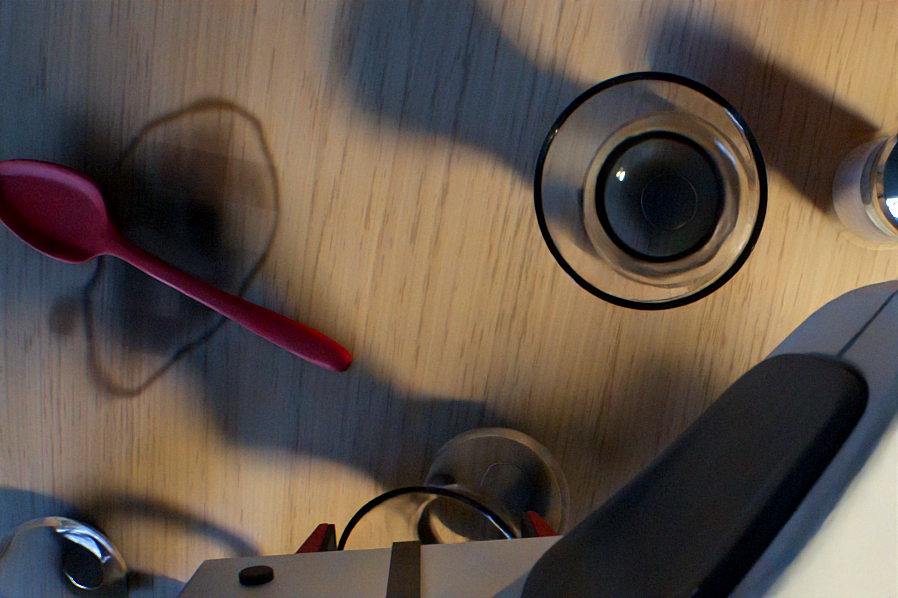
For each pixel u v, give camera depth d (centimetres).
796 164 28.2
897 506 5.0
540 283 29.2
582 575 5.8
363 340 29.5
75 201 27.0
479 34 26.5
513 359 30.0
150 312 28.8
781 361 6.4
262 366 29.7
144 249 28.2
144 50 26.1
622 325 29.7
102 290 28.5
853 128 27.9
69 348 29.1
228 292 28.8
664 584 5.3
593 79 27.1
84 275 28.3
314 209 28.0
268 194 27.8
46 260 28.1
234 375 29.7
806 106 27.6
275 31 26.2
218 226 28.0
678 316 29.7
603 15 26.5
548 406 30.5
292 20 26.1
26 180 26.4
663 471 6.5
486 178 28.0
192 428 30.3
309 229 28.2
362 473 31.1
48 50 25.9
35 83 26.2
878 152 21.5
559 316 29.6
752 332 30.0
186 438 30.4
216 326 29.1
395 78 26.8
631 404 30.6
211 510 31.3
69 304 28.6
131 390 29.7
